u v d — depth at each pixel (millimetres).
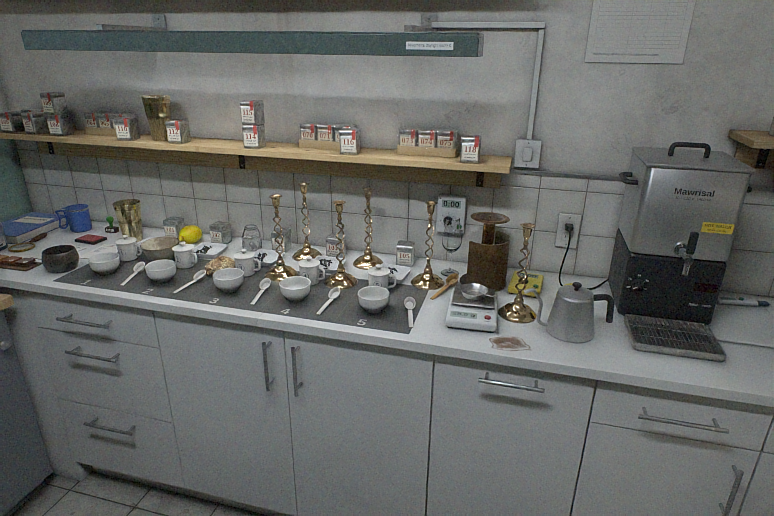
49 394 1923
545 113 1648
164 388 1734
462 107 1709
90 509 1944
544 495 1480
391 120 1787
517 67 1621
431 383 1443
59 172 2241
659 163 1345
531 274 1730
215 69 1889
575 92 1604
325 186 1932
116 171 2159
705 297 1436
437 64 1680
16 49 2082
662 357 1328
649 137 1595
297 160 1917
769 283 1648
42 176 2274
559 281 1693
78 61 2027
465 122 1724
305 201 1851
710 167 1315
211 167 2032
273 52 1396
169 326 1625
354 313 1527
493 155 1733
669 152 1437
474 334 1423
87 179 2214
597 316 1527
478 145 1586
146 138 1966
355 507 1701
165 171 2095
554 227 1763
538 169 1717
